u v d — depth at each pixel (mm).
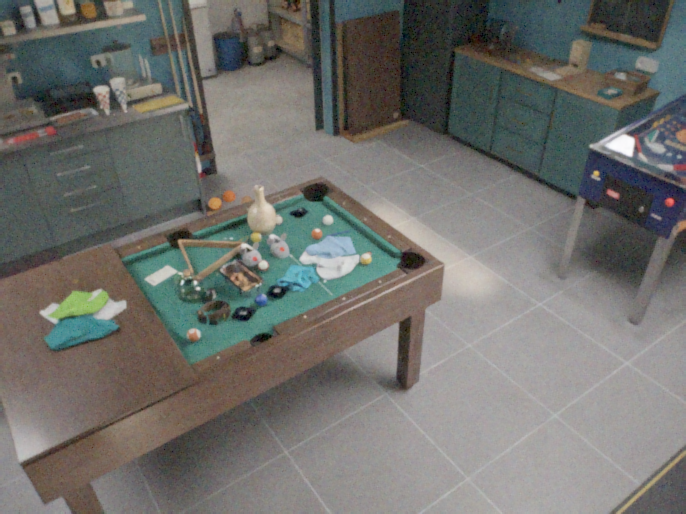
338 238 2788
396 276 2501
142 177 3994
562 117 4286
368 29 5059
